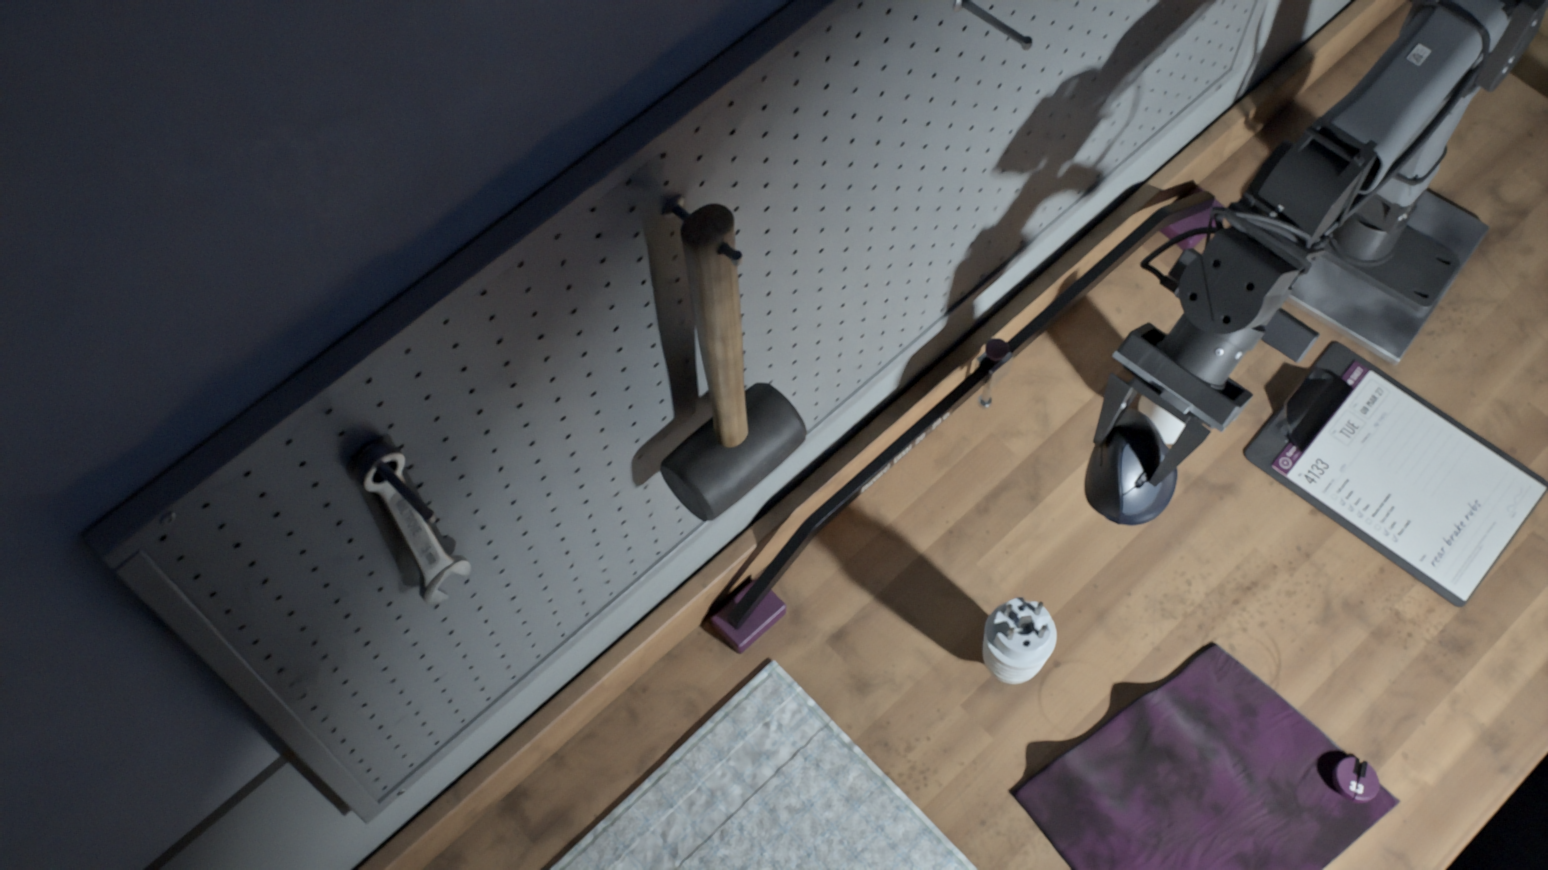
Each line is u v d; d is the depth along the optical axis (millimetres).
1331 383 1632
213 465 802
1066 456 1614
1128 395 1302
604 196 897
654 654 1503
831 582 1559
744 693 1509
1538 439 1617
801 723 1496
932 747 1490
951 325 1546
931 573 1562
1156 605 1547
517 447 1029
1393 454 1608
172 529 817
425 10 715
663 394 1135
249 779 1119
